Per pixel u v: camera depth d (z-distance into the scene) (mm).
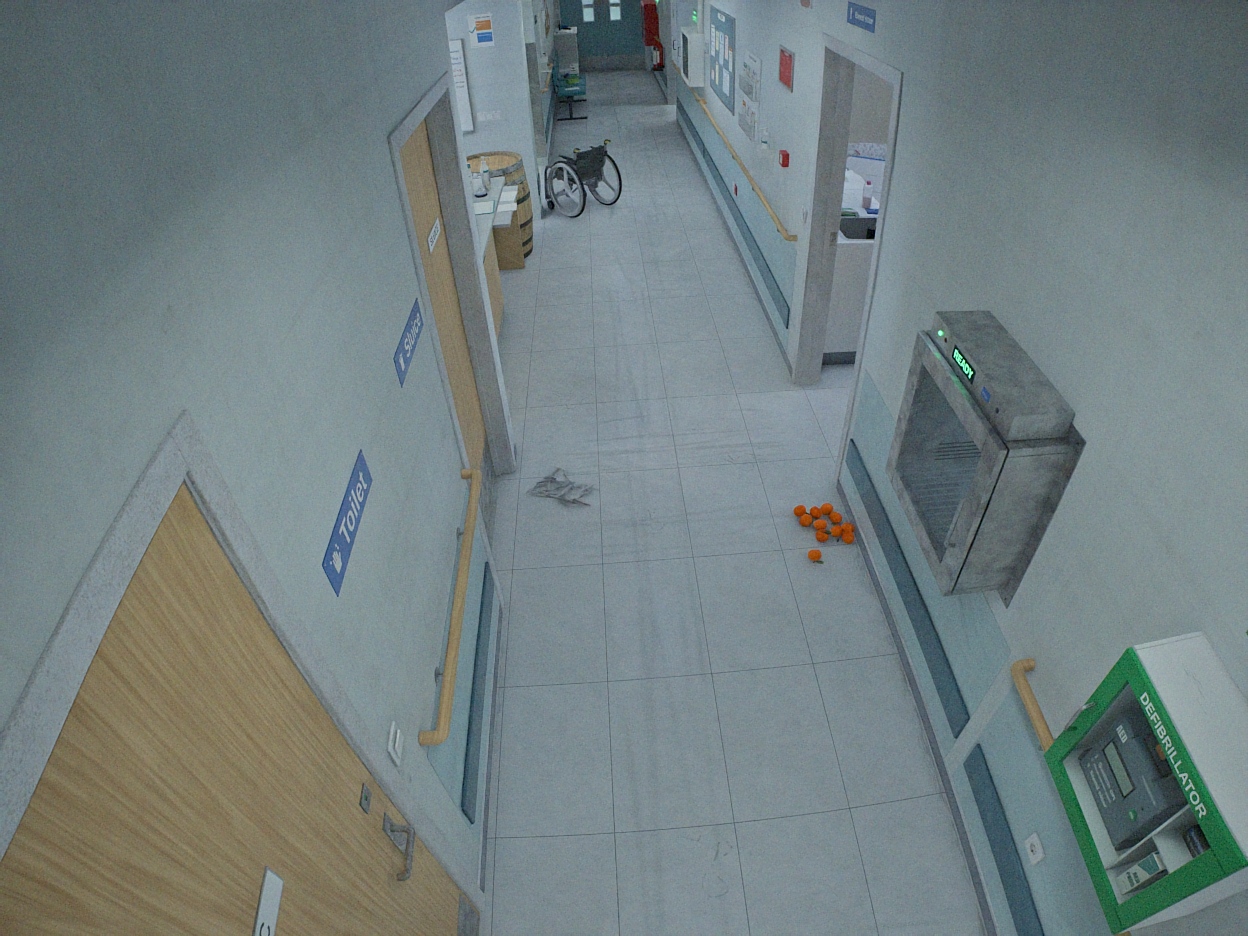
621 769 2685
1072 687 1704
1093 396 1583
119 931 614
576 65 10399
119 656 714
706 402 4479
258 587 1056
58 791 575
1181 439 1271
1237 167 1014
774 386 4580
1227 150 1029
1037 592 1894
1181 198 1176
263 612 1086
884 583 3181
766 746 2724
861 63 2788
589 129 9545
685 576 3422
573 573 3469
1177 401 1275
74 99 640
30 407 599
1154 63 1166
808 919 2191
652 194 7363
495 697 2941
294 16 1231
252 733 1000
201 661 890
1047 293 1740
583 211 7067
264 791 1005
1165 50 1126
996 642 2141
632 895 2303
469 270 3228
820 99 3409
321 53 1386
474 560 2801
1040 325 1794
